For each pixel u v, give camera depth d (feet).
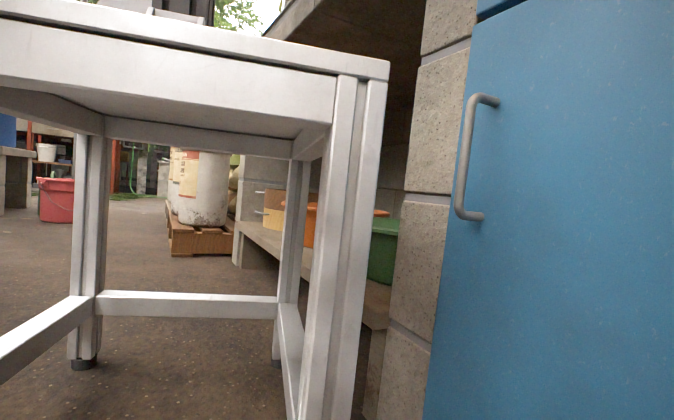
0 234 5.285
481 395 1.160
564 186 0.962
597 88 0.903
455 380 1.262
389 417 1.639
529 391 1.016
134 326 2.680
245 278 4.291
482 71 1.235
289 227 2.192
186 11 1.334
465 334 1.234
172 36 0.764
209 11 1.411
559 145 0.981
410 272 1.566
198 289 3.710
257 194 4.884
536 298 1.014
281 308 2.125
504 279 1.110
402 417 1.557
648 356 0.778
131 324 2.709
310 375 0.903
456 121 1.373
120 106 1.633
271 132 1.950
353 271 0.899
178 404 1.828
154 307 2.085
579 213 0.924
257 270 4.755
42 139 15.221
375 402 1.800
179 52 0.776
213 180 5.289
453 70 1.403
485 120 1.211
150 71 0.768
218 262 4.976
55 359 2.123
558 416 0.940
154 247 5.506
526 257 1.048
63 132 14.019
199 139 2.044
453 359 1.276
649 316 0.781
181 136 2.024
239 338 2.663
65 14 0.721
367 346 2.754
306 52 0.824
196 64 0.785
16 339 1.443
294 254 2.219
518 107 1.101
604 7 0.899
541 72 1.040
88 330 2.019
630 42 0.844
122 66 0.757
